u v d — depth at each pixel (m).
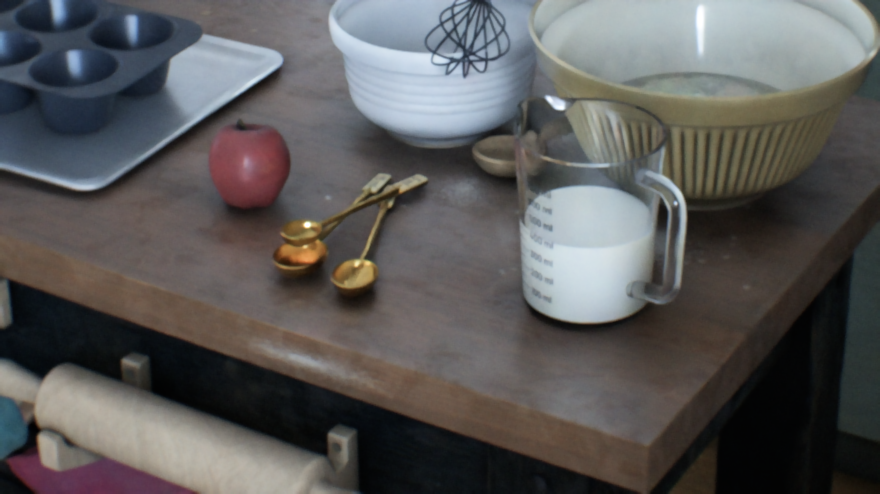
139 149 1.772
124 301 1.615
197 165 1.770
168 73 1.932
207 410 1.688
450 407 1.482
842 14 1.758
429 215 1.694
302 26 2.033
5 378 1.661
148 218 1.686
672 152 1.627
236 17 2.052
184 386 1.691
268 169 1.675
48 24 1.959
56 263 1.640
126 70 1.814
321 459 1.539
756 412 1.930
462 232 1.669
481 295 1.582
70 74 1.856
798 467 1.929
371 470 1.619
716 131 1.602
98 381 1.622
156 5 2.079
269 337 1.548
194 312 1.579
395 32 1.882
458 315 1.556
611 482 1.433
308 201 1.714
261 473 1.531
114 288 1.615
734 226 1.679
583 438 1.431
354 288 1.561
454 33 1.894
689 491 2.950
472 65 1.672
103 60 1.850
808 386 1.891
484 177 1.754
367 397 1.520
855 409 2.881
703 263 1.626
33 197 1.717
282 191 1.730
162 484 2.158
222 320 1.567
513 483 1.522
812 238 1.661
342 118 1.852
